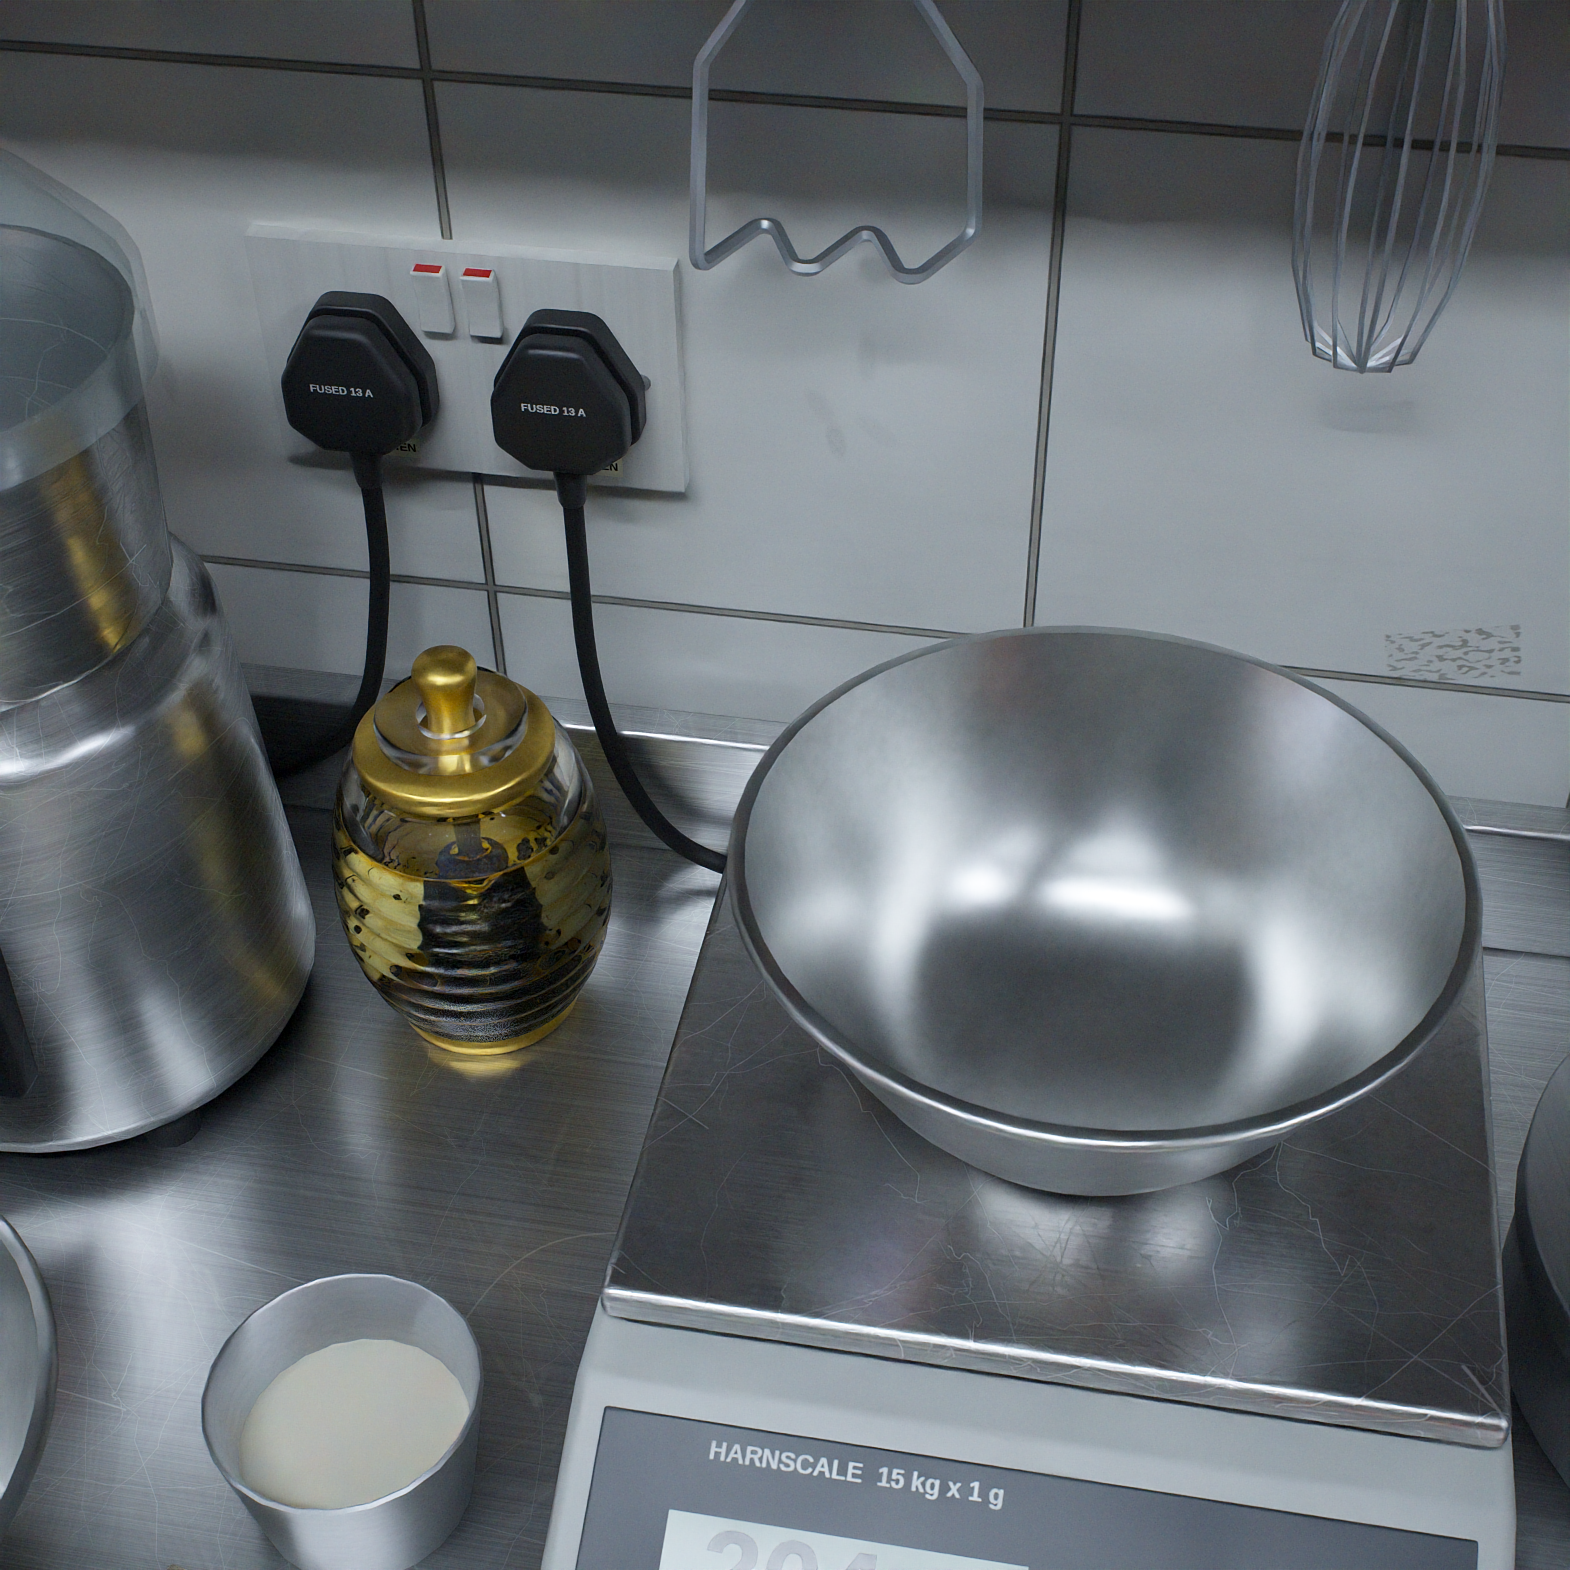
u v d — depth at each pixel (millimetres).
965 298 721
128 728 672
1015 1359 589
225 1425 647
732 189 711
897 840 678
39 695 655
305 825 889
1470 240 646
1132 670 680
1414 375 710
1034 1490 588
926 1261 609
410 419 754
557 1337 711
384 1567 645
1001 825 693
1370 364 678
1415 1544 575
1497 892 811
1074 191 690
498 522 816
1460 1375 581
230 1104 783
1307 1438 593
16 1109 734
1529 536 742
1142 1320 595
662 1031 806
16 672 646
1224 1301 599
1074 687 684
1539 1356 662
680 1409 605
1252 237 689
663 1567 589
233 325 780
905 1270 607
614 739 829
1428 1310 596
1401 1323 593
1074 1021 672
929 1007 671
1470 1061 660
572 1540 595
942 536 785
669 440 769
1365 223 680
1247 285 700
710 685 850
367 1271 730
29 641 642
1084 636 678
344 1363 676
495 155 718
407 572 840
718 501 792
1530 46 636
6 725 659
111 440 636
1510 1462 588
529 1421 688
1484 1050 664
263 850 752
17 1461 585
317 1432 659
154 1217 747
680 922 847
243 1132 774
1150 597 786
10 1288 637
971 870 692
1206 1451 590
